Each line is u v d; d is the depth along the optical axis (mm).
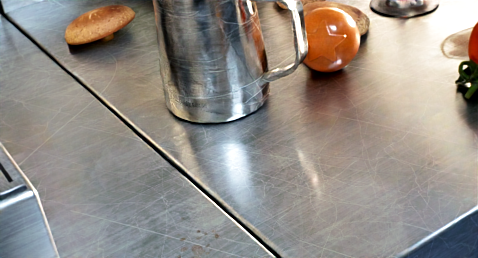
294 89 613
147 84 652
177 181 513
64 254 457
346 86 608
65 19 816
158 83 651
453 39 663
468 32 672
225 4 528
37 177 538
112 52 722
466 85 587
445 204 459
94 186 519
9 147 581
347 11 678
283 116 576
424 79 604
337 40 594
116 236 467
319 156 521
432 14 717
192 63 548
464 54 634
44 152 568
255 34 560
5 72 708
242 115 576
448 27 687
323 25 595
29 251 387
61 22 809
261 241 453
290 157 524
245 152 536
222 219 470
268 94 597
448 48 649
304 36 548
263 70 578
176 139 563
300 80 626
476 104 560
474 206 454
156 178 520
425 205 460
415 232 439
